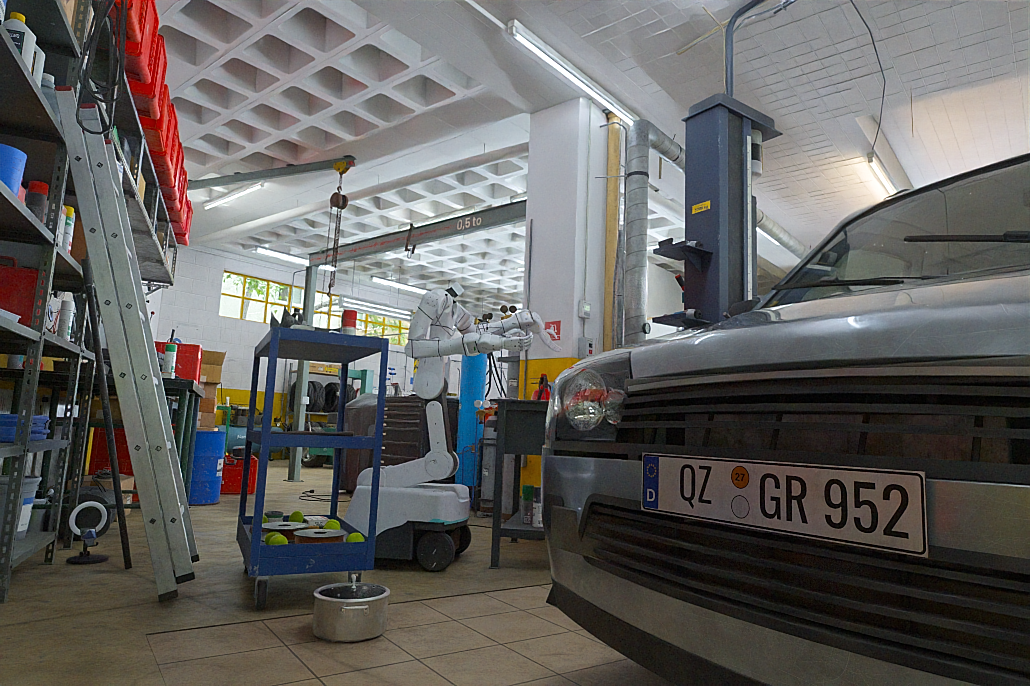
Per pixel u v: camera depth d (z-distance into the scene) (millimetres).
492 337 3234
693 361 1329
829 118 5059
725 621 1121
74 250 3210
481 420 5413
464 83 5620
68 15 2466
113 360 2444
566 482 1587
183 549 2492
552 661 1970
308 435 2467
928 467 903
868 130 5402
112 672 1748
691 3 3792
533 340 4821
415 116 6153
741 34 4062
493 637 2175
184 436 4330
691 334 1491
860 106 4863
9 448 2239
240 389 11451
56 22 2430
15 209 2096
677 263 11041
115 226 2516
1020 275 1125
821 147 5560
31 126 2473
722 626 1127
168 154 4698
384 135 6586
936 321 992
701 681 1172
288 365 12189
